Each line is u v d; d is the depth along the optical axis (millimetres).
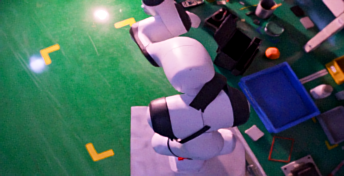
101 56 2206
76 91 2134
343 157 1253
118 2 2329
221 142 716
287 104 1308
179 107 656
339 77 1307
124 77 2166
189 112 651
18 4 2326
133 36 915
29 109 2093
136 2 2330
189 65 656
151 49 794
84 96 2126
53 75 2163
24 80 2150
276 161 1249
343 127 1283
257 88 1325
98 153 2022
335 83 1348
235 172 1294
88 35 2250
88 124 2074
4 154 2001
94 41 2237
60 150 2021
